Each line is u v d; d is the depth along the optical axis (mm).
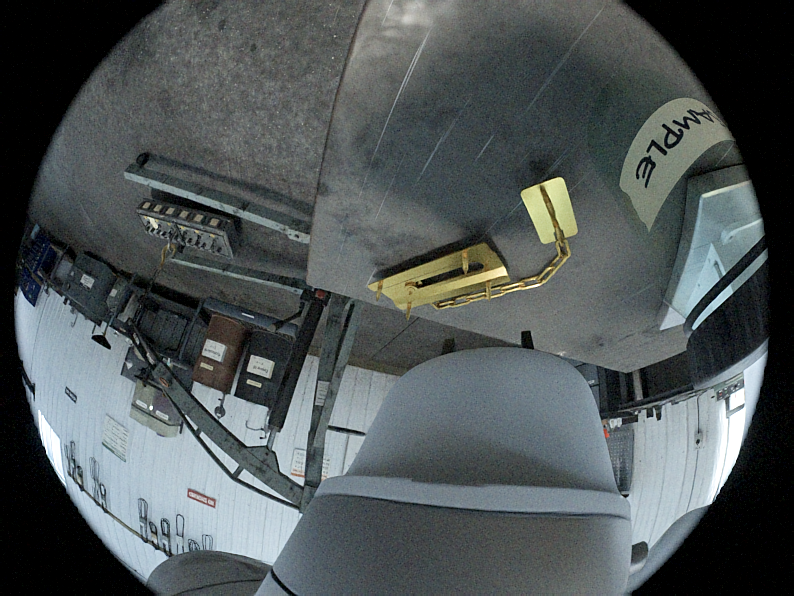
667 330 200
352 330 1178
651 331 209
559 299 191
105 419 1810
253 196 1214
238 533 2037
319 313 1337
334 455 3066
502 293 184
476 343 2622
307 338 1251
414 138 100
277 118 807
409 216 144
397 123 94
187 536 1653
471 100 79
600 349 276
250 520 2213
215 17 333
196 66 511
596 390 1445
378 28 56
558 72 56
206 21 333
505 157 99
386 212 144
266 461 926
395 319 2359
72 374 1683
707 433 629
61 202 986
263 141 906
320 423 1046
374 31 57
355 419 3390
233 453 884
